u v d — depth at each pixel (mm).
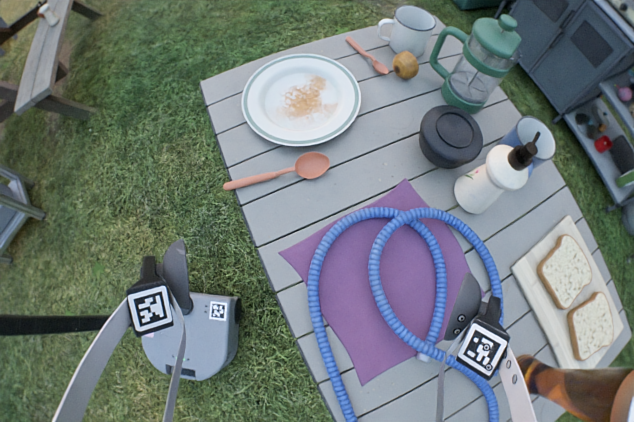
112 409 885
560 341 366
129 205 1173
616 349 360
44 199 1186
